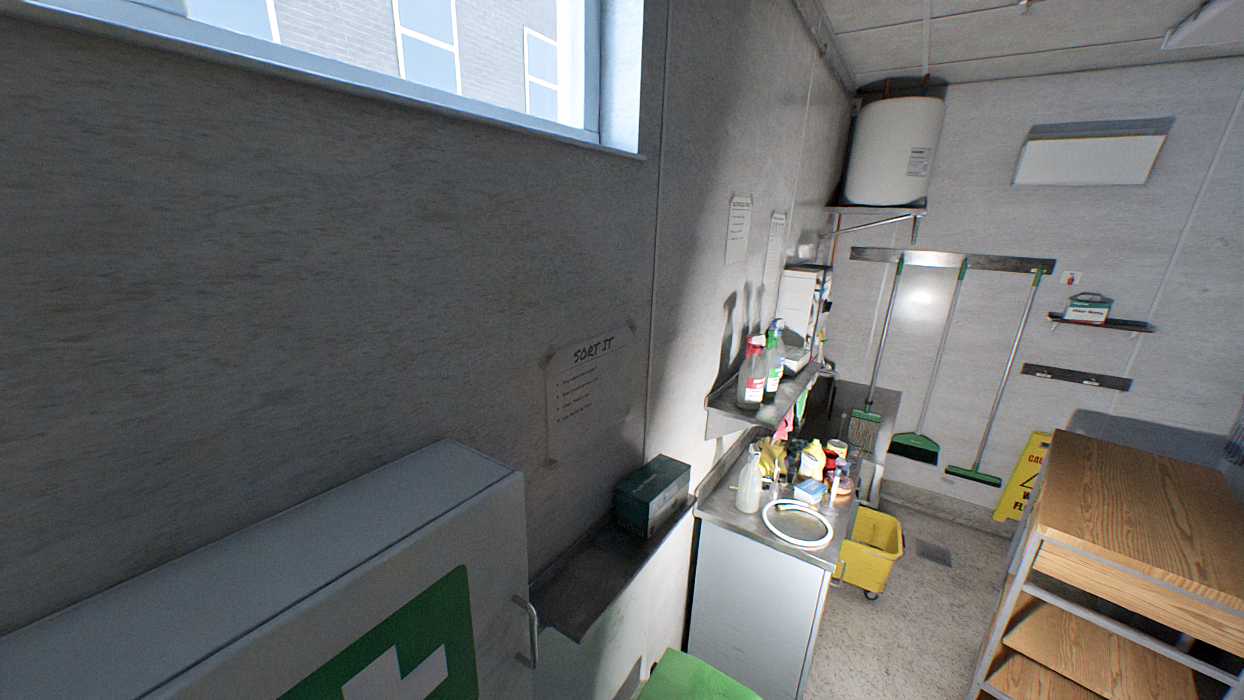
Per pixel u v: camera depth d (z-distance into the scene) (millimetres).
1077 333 2440
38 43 277
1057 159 2208
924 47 1959
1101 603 2304
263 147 379
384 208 474
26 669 289
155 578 361
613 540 989
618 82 836
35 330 298
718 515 1551
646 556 946
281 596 349
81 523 333
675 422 1289
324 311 445
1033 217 2421
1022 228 2456
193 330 365
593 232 786
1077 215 2328
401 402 537
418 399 555
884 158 2330
